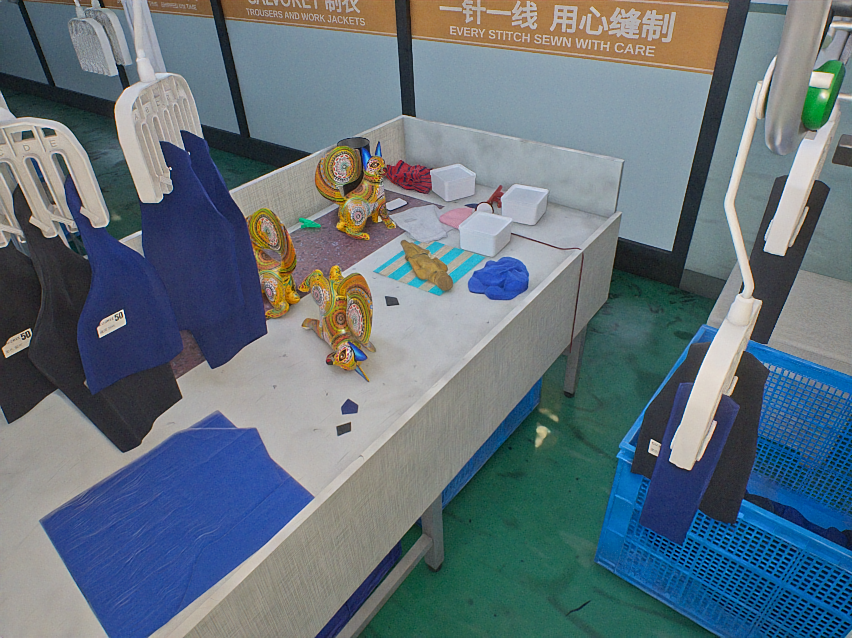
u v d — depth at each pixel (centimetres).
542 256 159.3
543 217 177.7
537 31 253.0
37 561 90.8
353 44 318.9
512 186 179.4
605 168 168.6
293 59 353.0
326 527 99.1
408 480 118.5
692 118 232.2
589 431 202.4
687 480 76.9
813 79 46.9
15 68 615.9
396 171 207.7
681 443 66.8
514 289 145.6
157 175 89.2
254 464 104.5
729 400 67.4
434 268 150.2
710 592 150.9
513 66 268.2
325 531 99.2
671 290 269.1
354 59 323.9
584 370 227.7
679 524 81.4
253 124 409.5
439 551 158.1
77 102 557.2
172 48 423.1
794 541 115.4
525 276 146.1
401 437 109.8
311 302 146.1
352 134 354.5
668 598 149.4
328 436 109.8
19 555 91.7
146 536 93.4
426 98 307.4
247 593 87.2
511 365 143.0
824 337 166.3
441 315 139.3
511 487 185.1
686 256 259.8
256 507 97.1
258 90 387.6
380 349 130.0
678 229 255.8
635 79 238.1
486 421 142.2
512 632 148.7
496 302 142.7
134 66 467.1
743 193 231.9
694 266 260.2
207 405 117.9
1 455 109.0
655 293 267.7
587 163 171.2
